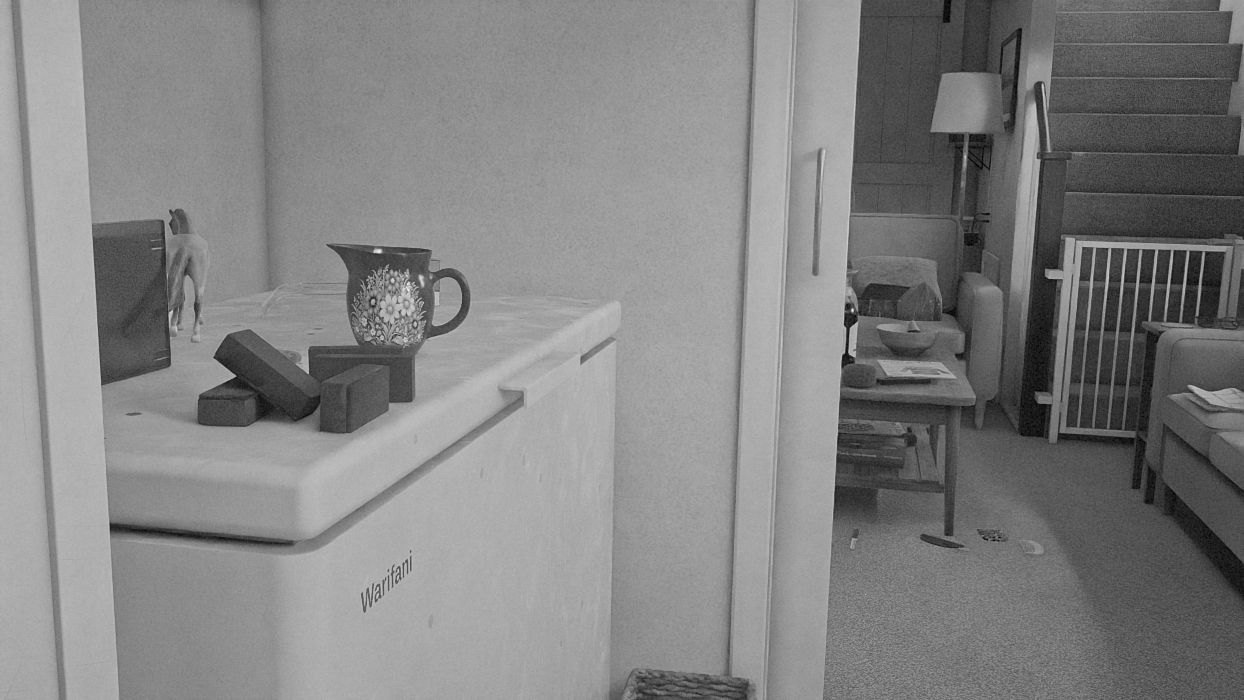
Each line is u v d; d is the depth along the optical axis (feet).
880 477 10.955
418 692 3.446
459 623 3.787
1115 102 19.001
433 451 3.428
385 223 6.513
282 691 2.756
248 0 6.338
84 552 2.344
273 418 3.176
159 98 5.587
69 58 2.219
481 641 4.035
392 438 3.115
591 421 5.586
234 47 6.224
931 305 15.622
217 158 6.120
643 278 6.251
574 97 6.167
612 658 6.659
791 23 5.841
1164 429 11.316
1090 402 14.658
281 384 3.105
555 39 6.138
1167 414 10.890
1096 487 12.649
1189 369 11.133
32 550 2.220
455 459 3.659
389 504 3.144
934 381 11.248
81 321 2.296
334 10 6.370
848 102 6.008
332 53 6.414
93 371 2.341
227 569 2.729
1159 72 19.496
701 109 6.036
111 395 3.428
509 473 4.260
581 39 6.108
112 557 2.792
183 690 2.812
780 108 5.916
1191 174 17.518
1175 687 7.769
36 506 2.225
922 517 11.427
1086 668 8.036
